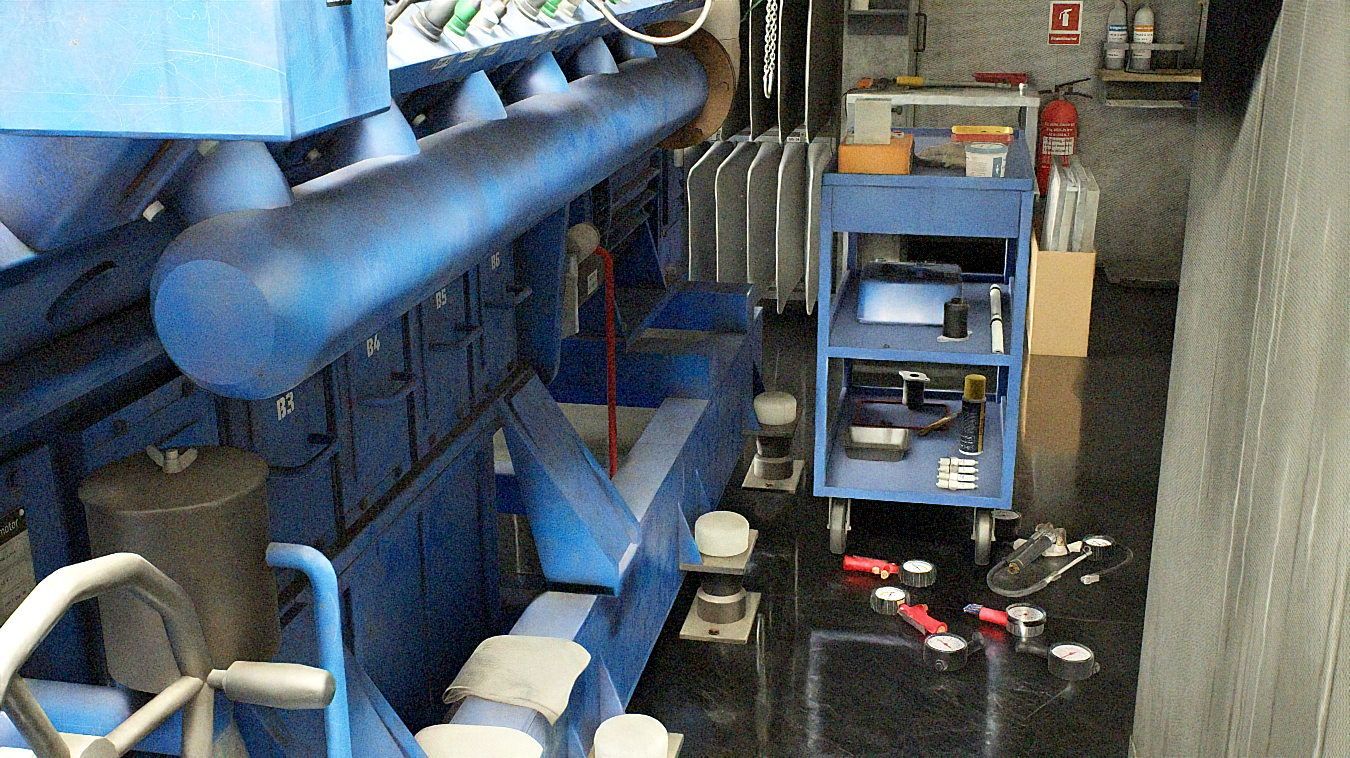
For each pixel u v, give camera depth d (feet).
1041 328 15.939
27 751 2.764
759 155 17.099
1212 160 6.418
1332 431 4.150
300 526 5.029
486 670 6.528
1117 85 19.374
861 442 11.665
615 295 11.529
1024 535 11.263
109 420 3.880
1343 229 4.153
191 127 2.197
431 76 3.280
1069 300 15.785
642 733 7.097
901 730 8.533
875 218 9.958
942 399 12.754
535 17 3.905
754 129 16.177
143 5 2.153
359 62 2.393
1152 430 13.600
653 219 11.729
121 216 3.046
